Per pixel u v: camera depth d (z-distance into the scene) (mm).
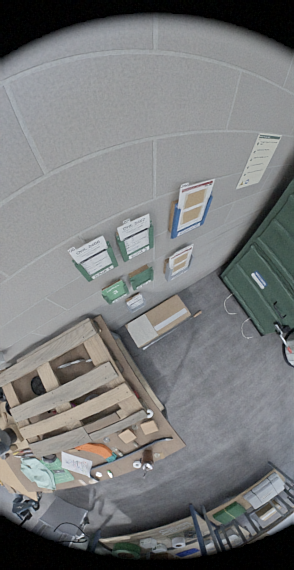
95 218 428
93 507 844
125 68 132
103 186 354
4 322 521
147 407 800
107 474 626
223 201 710
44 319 703
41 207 302
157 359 1603
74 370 883
